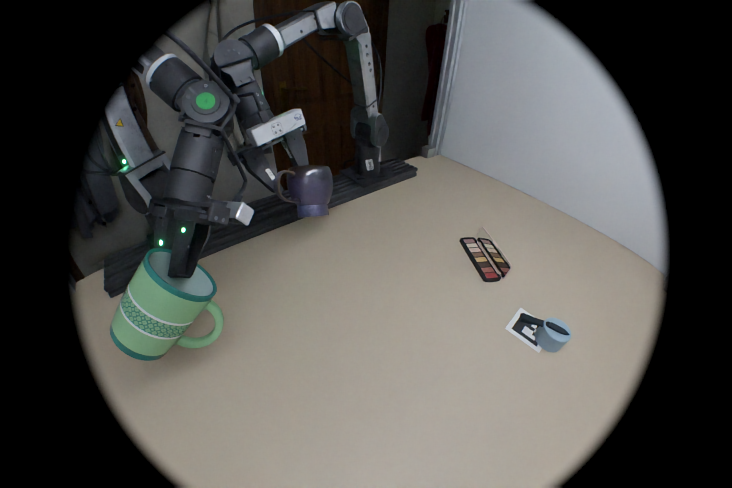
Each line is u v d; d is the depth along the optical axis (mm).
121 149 377
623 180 589
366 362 397
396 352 411
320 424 329
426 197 774
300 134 464
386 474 289
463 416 341
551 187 754
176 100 302
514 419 337
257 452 298
